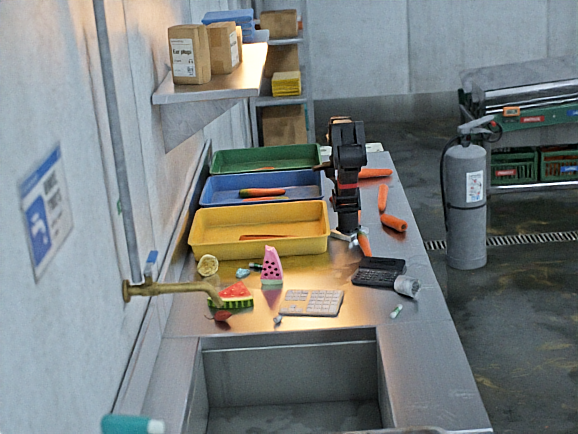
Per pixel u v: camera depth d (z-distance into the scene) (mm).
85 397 1361
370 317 1984
